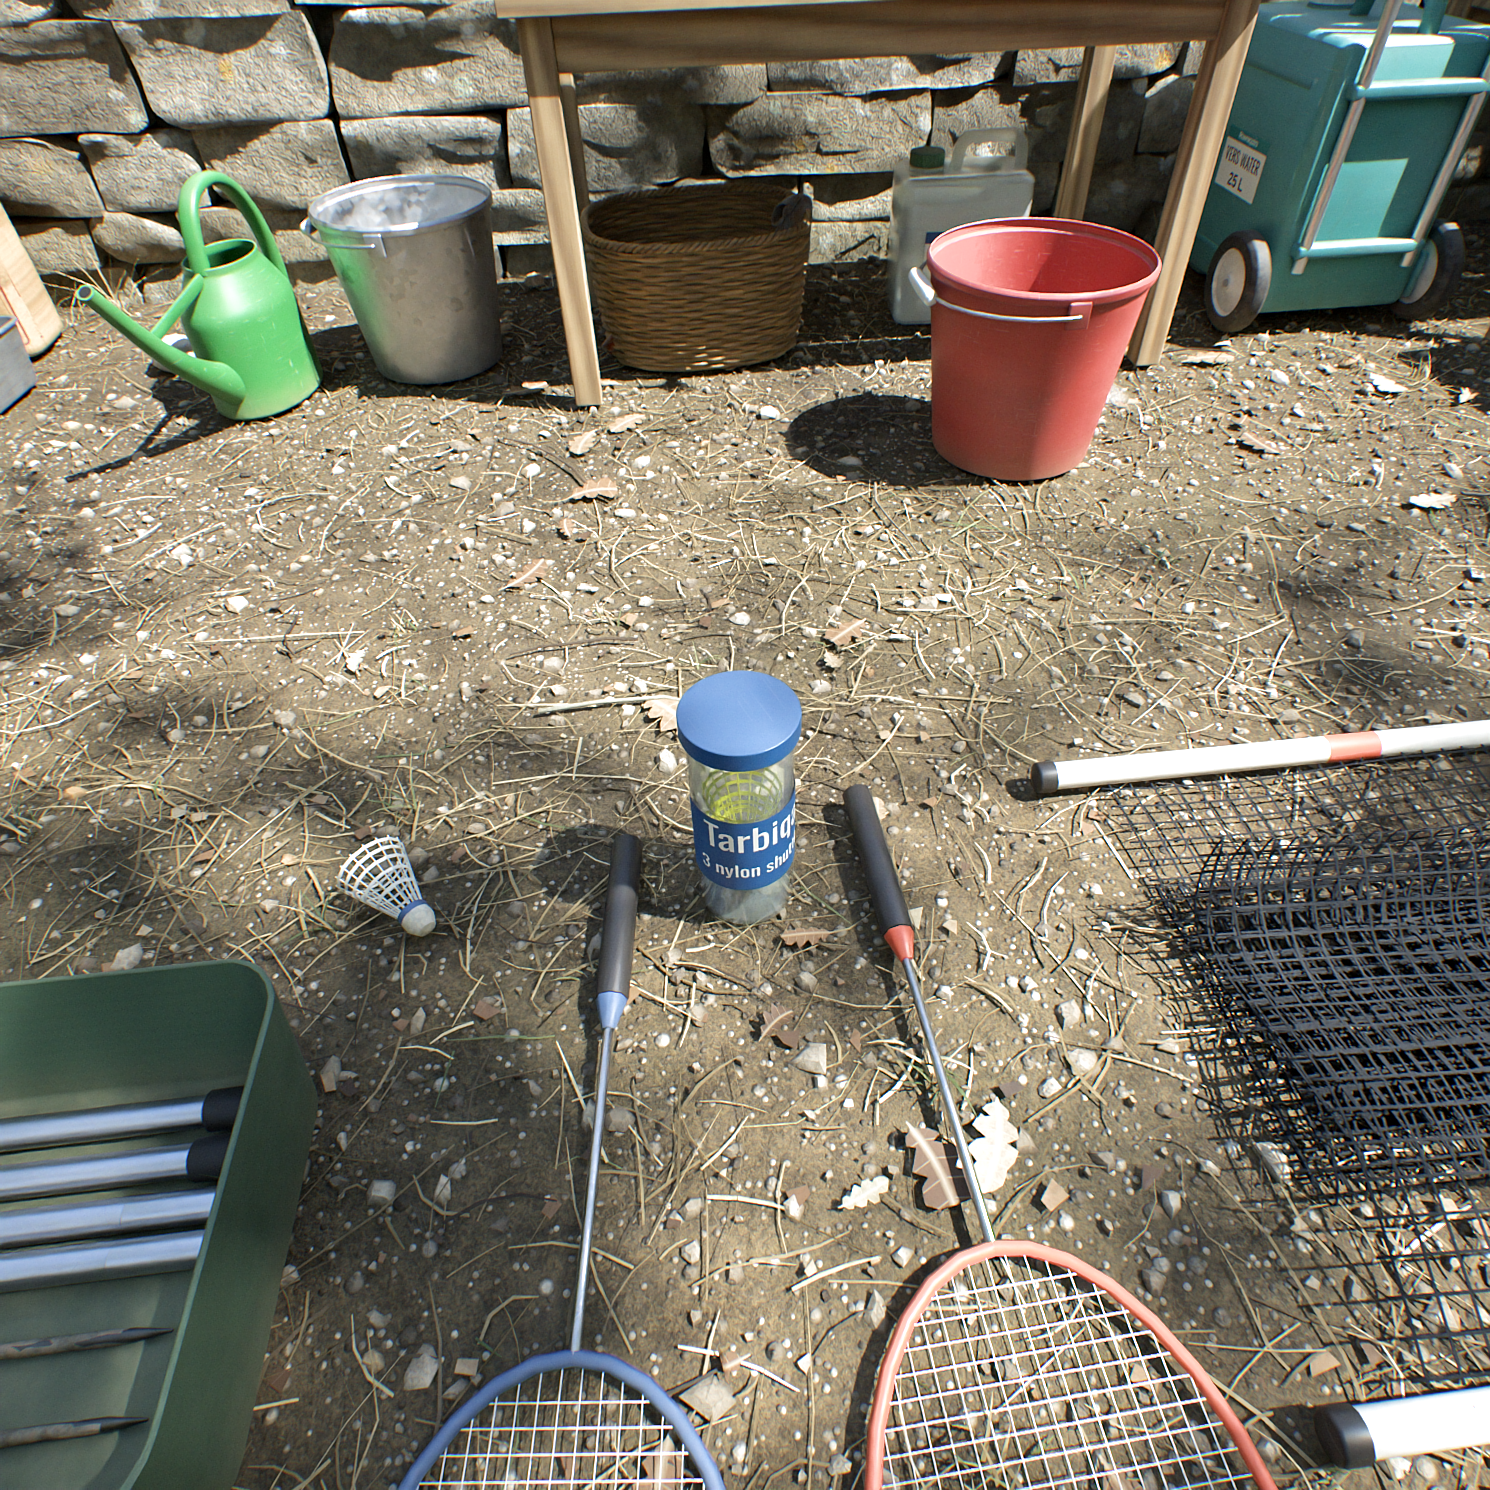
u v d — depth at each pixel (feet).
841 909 2.634
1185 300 5.653
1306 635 3.426
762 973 2.499
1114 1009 2.399
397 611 3.659
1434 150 4.667
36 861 2.817
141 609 3.704
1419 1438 1.686
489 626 3.574
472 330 4.917
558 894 2.668
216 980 2.061
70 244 5.726
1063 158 5.991
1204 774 2.896
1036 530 3.949
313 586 3.742
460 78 5.388
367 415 4.837
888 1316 1.930
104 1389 1.838
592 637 3.514
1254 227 5.073
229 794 2.997
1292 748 2.885
